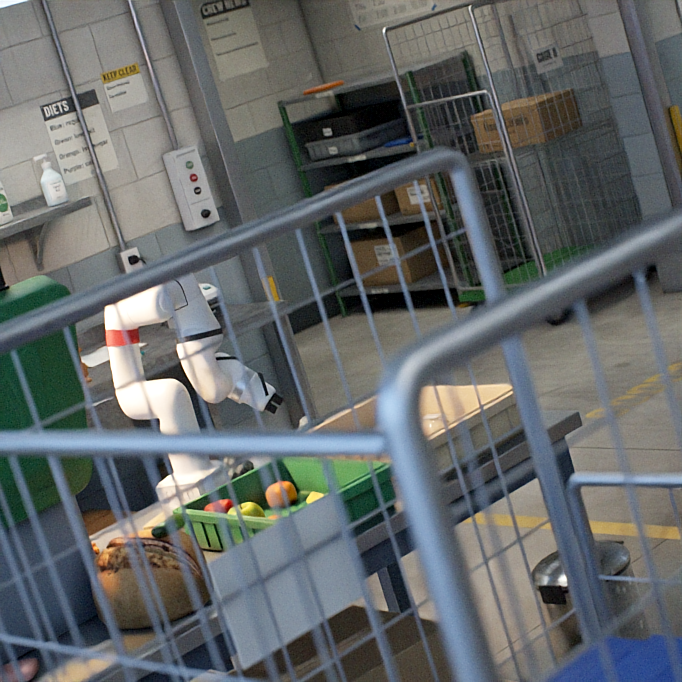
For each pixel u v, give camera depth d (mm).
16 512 2923
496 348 8137
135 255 6048
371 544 3137
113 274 6073
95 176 6035
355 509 3148
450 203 9080
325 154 9776
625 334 7640
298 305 1732
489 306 943
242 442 998
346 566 1775
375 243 9737
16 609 2997
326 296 10203
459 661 917
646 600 1033
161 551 2950
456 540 908
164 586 2919
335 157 9731
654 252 1031
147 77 6180
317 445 945
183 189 6182
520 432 3444
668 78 7994
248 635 1686
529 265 8887
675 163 7961
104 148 6059
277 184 9995
